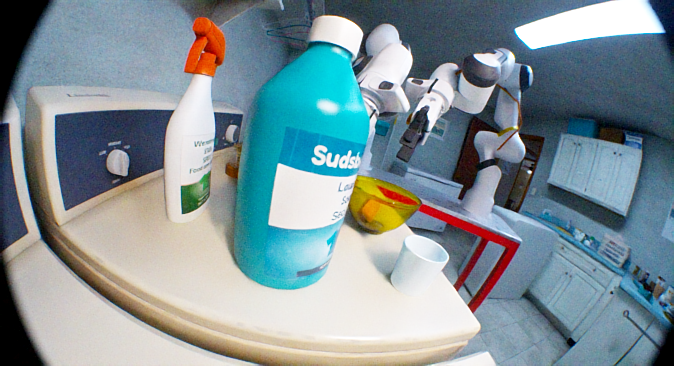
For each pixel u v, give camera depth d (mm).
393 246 339
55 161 66
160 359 67
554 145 1961
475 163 3114
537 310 1351
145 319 123
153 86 367
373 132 992
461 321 188
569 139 1532
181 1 296
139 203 205
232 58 755
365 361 164
